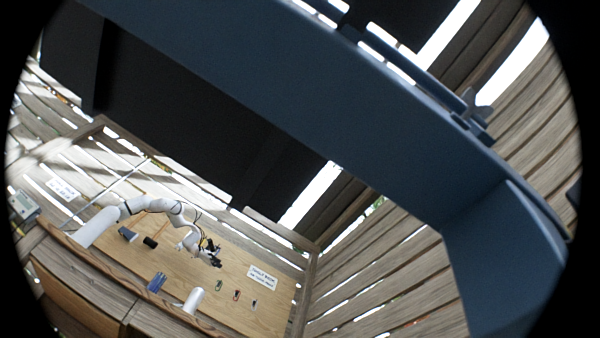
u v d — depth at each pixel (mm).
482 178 230
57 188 1604
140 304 993
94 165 1904
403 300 1155
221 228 2153
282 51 215
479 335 162
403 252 1369
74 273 921
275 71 225
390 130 229
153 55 362
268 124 379
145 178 2094
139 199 1436
